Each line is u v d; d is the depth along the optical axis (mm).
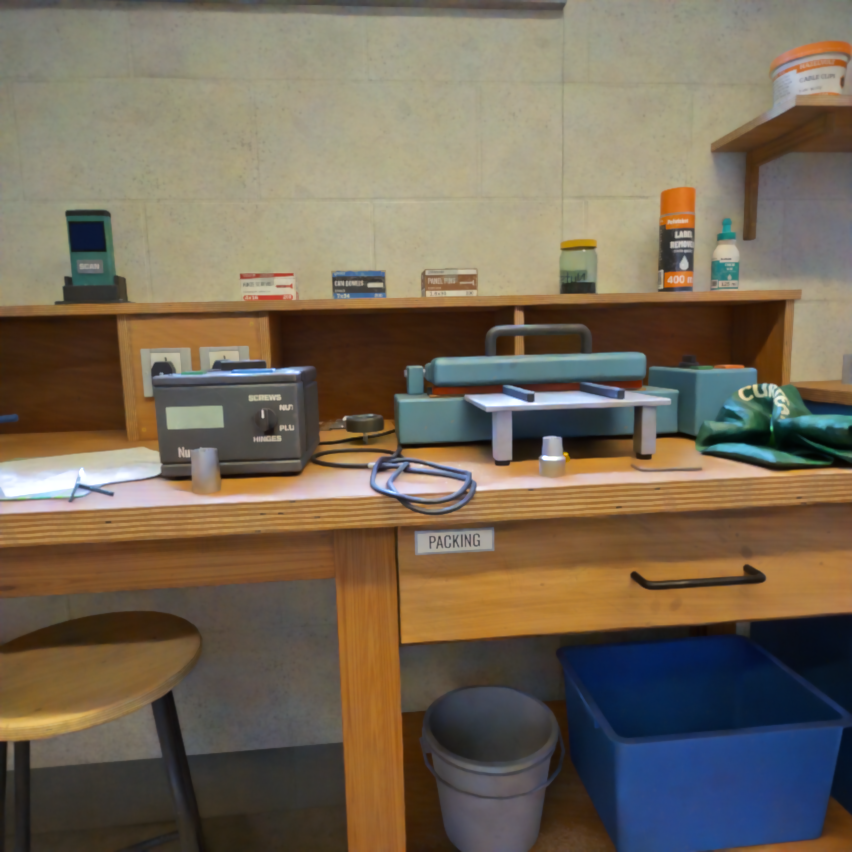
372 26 1199
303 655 1356
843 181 1328
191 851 856
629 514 709
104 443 1065
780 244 1333
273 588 1330
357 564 688
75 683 819
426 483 696
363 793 726
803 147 1272
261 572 690
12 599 1281
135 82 1173
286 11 1181
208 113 1192
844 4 1278
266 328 1077
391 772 726
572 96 1251
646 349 1320
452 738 1104
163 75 1176
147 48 1167
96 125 1176
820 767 965
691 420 921
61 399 1222
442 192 1253
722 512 719
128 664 865
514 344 1123
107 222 1114
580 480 690
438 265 1271
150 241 1213
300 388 760
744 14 1261
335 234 1244
